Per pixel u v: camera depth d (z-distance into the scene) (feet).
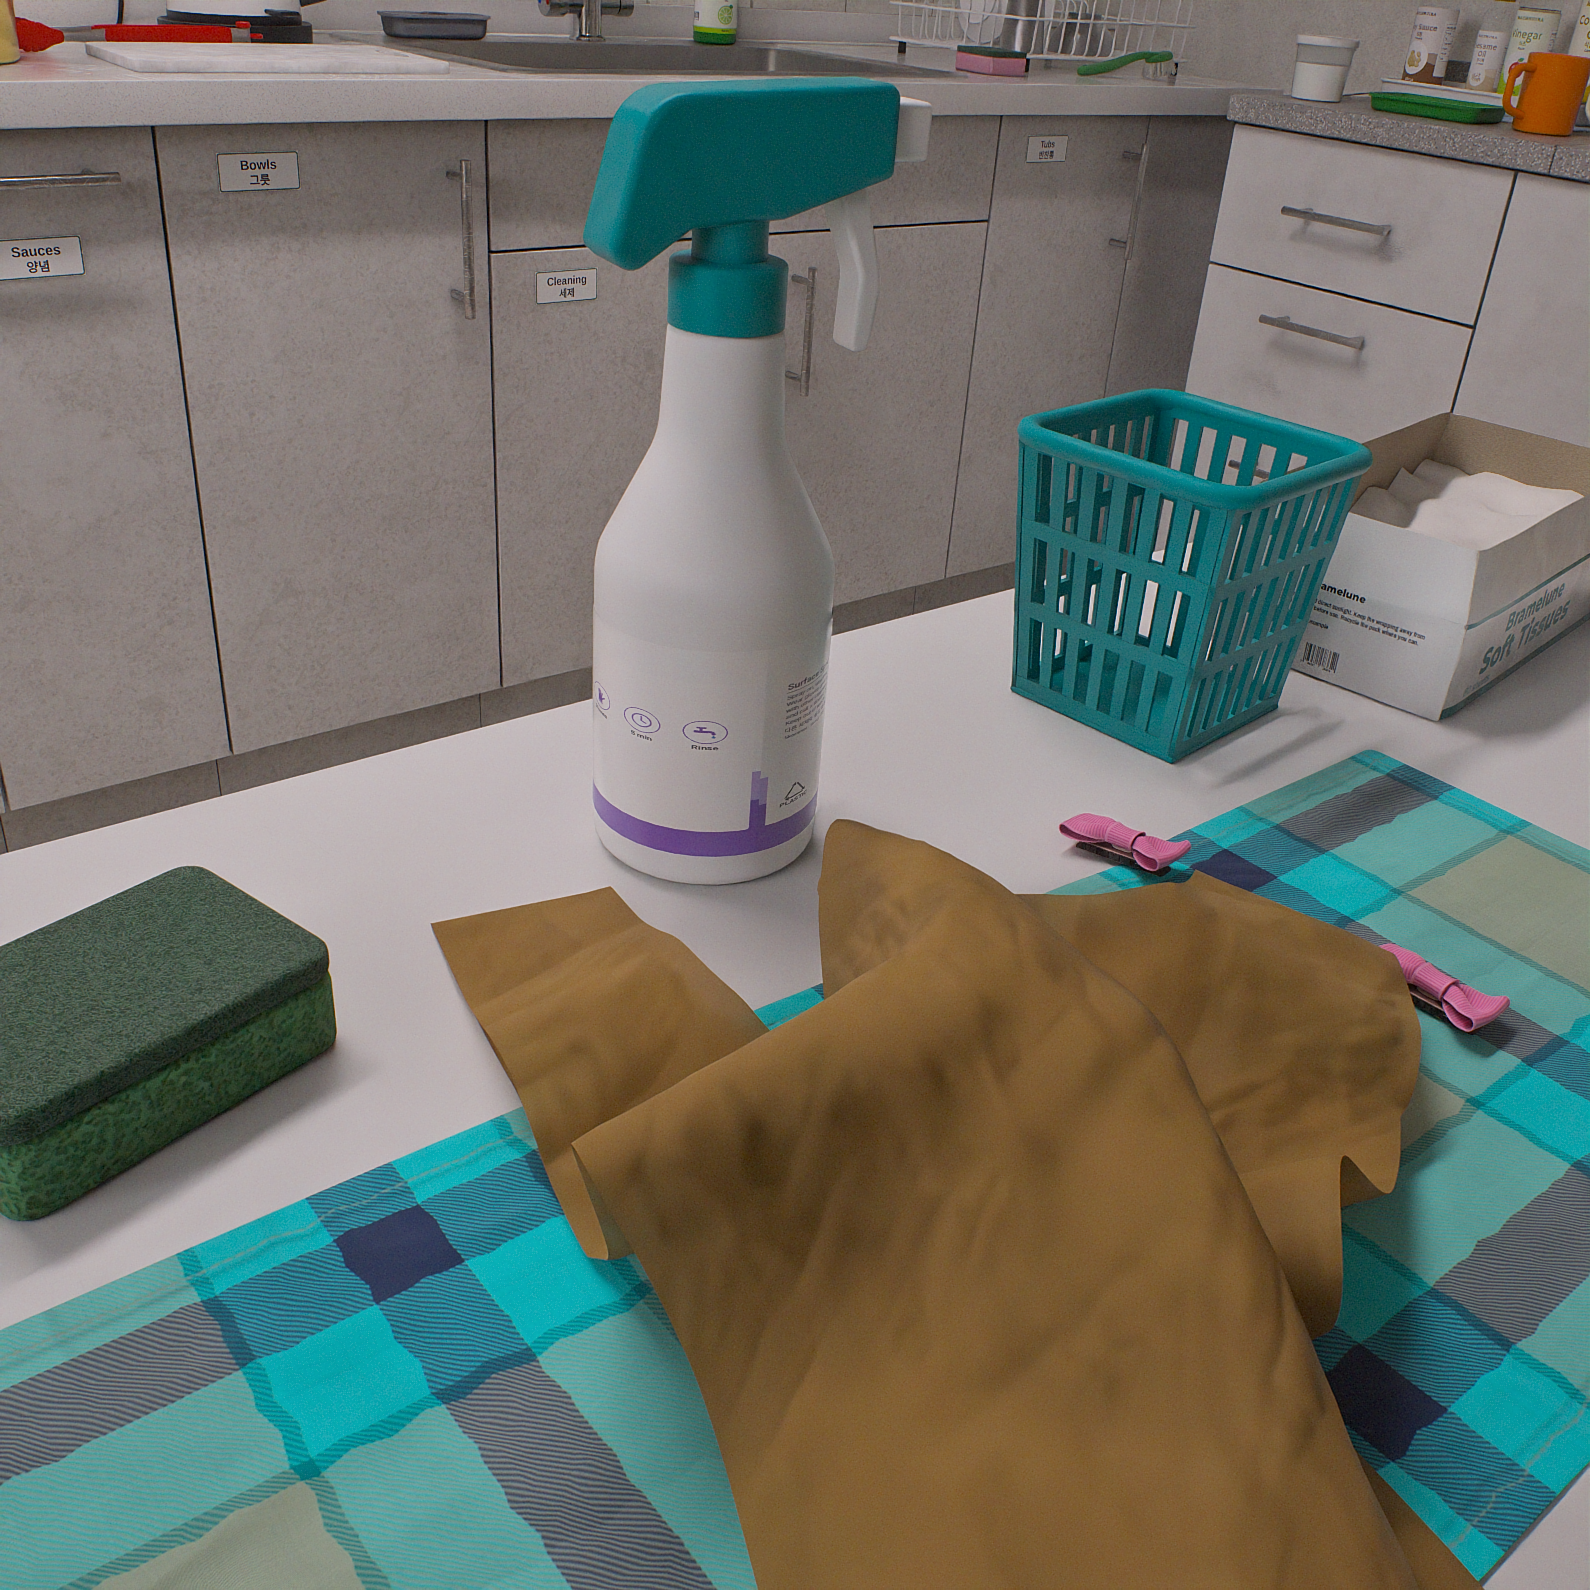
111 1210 1.160
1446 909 1.668
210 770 6.062
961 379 7.447
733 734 1.510
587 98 5.465
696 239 1.372
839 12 8.255
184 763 5.747
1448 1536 0.986
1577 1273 1.203
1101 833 1.701
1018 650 2.051
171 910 1.329
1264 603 2.063
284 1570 0.914
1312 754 1.983
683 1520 0.961
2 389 4.791
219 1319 1.075
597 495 6.402
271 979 1.255
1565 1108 1.382
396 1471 0.980
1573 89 6.353
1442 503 2.559
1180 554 1.802
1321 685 2.178
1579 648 2.374
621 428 6.332
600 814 1.627
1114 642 1.925
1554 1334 1.146
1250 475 2.032
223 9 5.744
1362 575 2.100
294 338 5.311
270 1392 1.025
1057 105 6.890
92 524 5.151
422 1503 0.961
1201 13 9.153
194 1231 1.148
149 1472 0.965
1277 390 7.446
